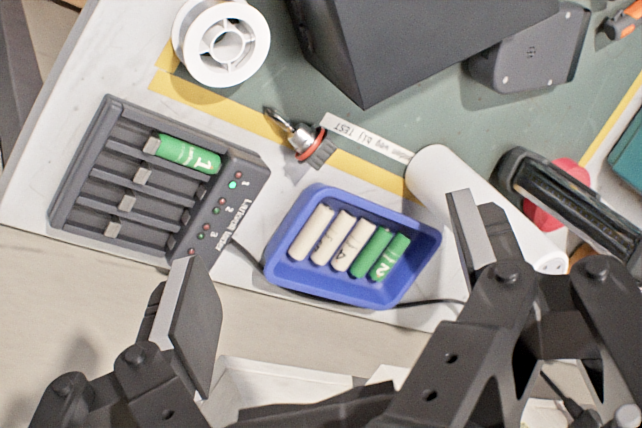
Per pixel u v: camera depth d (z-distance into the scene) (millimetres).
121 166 451
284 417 128
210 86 461
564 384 895
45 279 434
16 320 382
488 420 132
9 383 336
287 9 453
